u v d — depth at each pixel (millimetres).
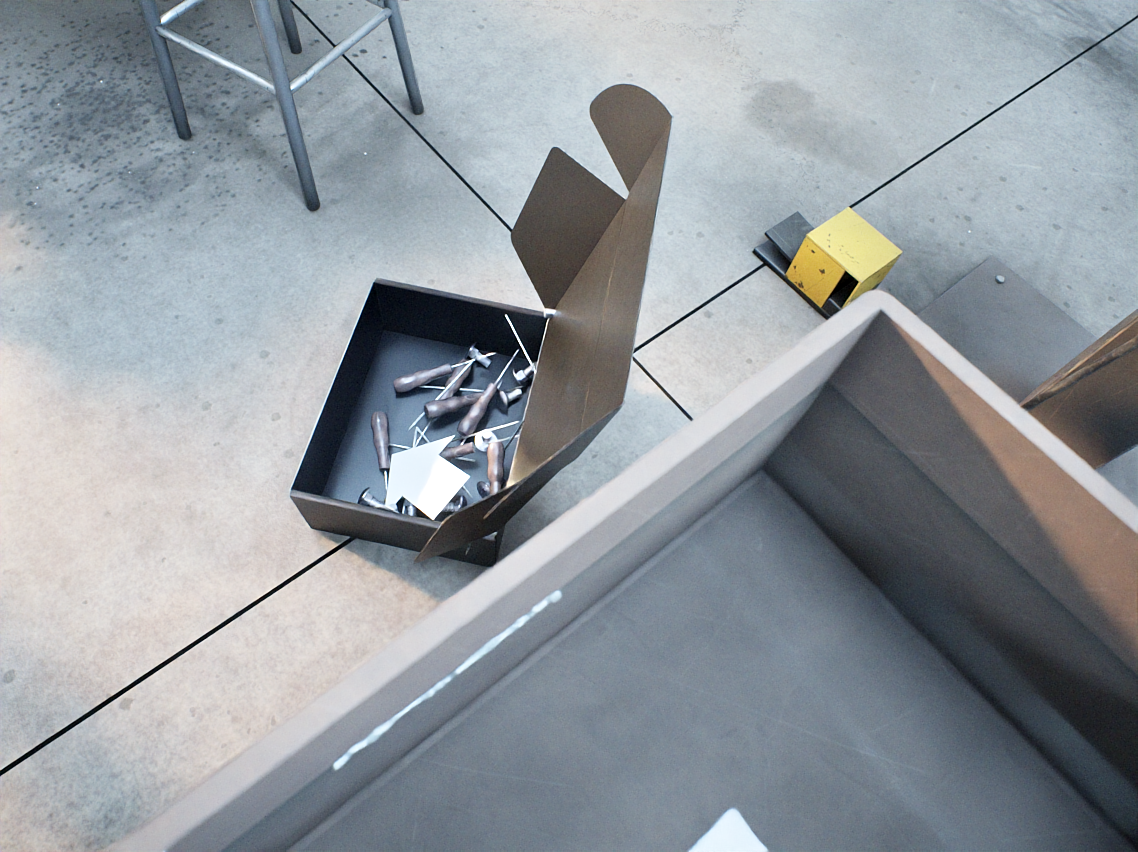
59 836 770
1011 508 392
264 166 1236
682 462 346
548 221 899
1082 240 1301
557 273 931
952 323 1173
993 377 1129
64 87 1289
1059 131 1439
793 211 1279
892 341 397
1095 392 917
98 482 955
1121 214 1341
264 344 1072
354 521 882
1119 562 356
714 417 351
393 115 1317
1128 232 1320
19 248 1120
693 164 1315
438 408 1000
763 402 369
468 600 301
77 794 789
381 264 1157
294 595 906
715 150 1337
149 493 953
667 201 1267
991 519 407
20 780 791
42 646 856
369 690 282
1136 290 1254
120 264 1120
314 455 910
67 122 1251
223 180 1215
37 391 1009
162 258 1131
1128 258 1289
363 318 991
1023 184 1359
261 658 868
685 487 405
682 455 340
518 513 979
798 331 1156
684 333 1138
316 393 1040
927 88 1471
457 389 1040
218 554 922
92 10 1392
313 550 934
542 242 926
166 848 254
